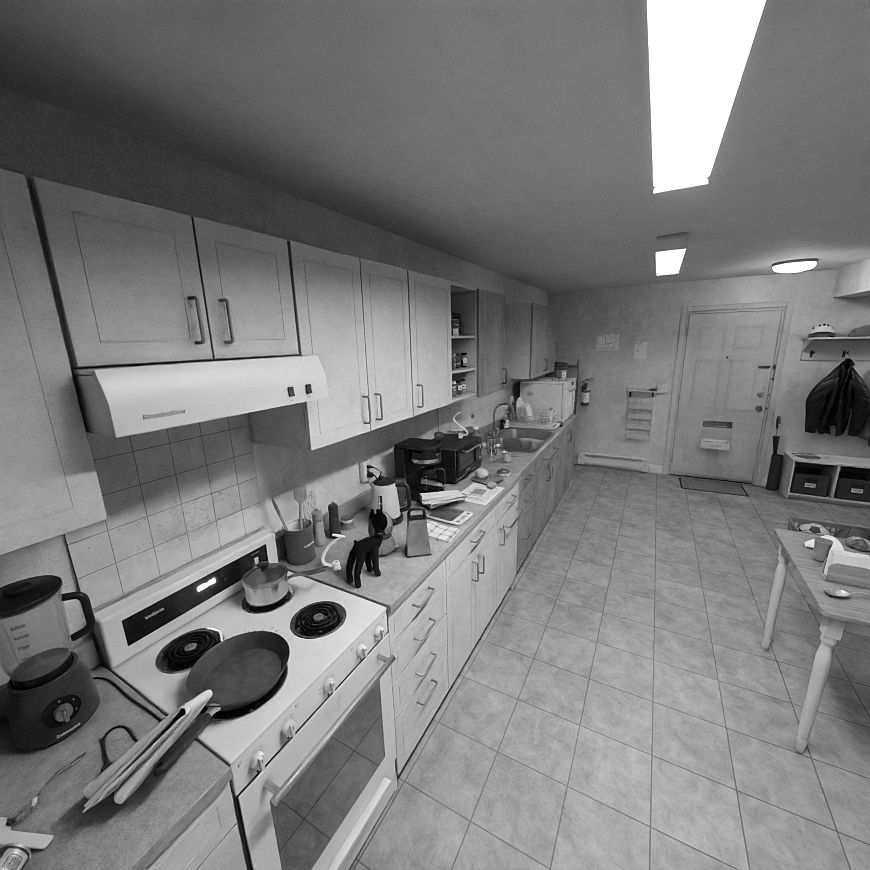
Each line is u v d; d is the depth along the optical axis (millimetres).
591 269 3677
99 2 694
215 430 1428
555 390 4219
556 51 853
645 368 5080
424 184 1566
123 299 875
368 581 1537
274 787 958
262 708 1015
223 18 739
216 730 959
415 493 2306
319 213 1769
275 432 1487
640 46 843
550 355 4485
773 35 818
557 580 3025
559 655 2310
